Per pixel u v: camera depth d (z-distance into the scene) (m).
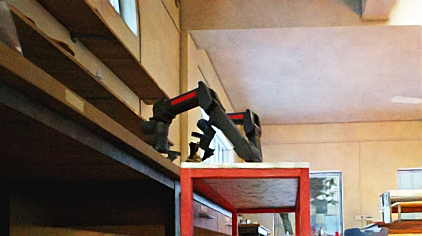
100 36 1.664
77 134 0.685
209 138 1.734
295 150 6.201
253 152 1.154
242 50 3.991
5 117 0.685
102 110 1.787
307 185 0.950
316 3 3.129
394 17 3.115
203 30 3.129
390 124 6.217
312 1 3.130
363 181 6.158
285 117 5.943
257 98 5.215
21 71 0.538
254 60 4.203
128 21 2.288
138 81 2.074
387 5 2.930
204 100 1.212
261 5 3.131
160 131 1.319
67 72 1.437
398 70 4.505
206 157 1.818
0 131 0.758
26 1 1.495
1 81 0.548
